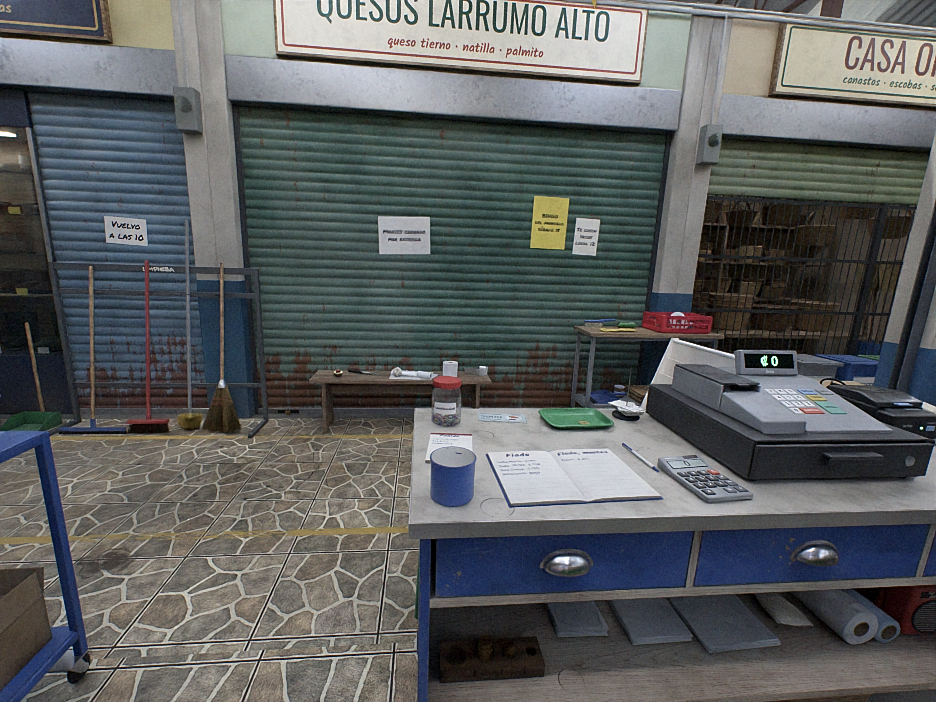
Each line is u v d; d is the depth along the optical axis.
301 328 3.490
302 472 2.637
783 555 0.825
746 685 0.948
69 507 2.196
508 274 3.570
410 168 3.313
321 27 2.940
